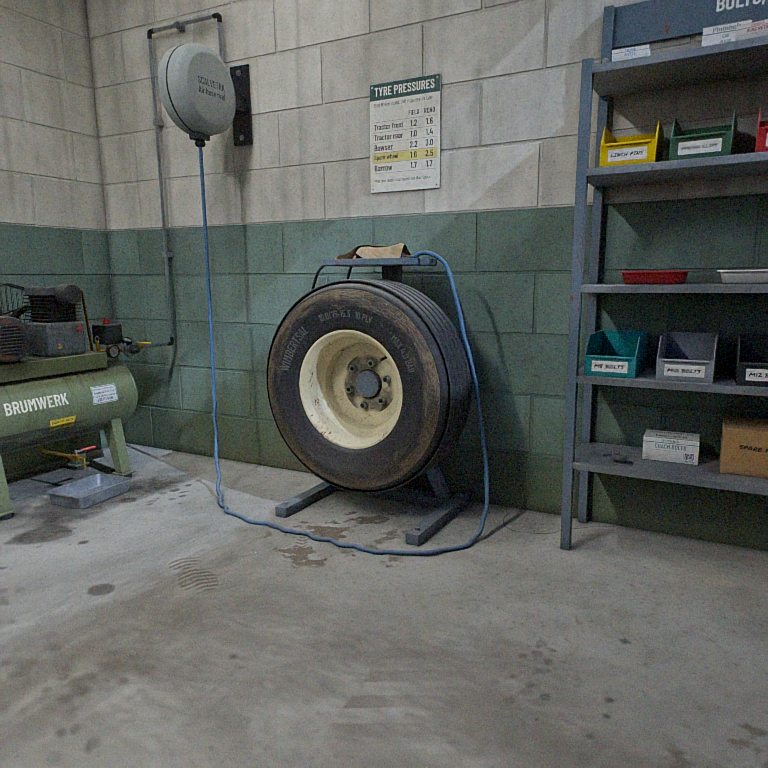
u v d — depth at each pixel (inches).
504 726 51.21
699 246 81.41
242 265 116.48
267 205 111.81
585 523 92.31
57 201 122.04
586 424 90.14
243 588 73.93
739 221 79.01
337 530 90.18
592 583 74.57
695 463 79.77
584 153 75.05
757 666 59.19
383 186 100.48
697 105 79.29
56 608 70.21
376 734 50.51
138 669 59.04
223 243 117.77
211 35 111.82
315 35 102.36
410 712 52.96
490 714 52.69
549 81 86.86
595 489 92.33
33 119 117.08
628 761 47.79
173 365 128.84
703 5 76.99
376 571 77.79
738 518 84.17
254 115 110.36
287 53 105.33
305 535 88.50
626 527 90.84
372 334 85.37
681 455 80.29
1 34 111.50
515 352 94.79
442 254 97.85
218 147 114.90
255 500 102.66
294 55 104.72
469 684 56.47
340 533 89.26
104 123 127.16
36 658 61.20
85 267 128.07
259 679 57.42
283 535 88.76
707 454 84.70
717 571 77.59
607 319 87.95
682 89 79.78
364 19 98.05
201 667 59.28
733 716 52.63
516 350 94.67
